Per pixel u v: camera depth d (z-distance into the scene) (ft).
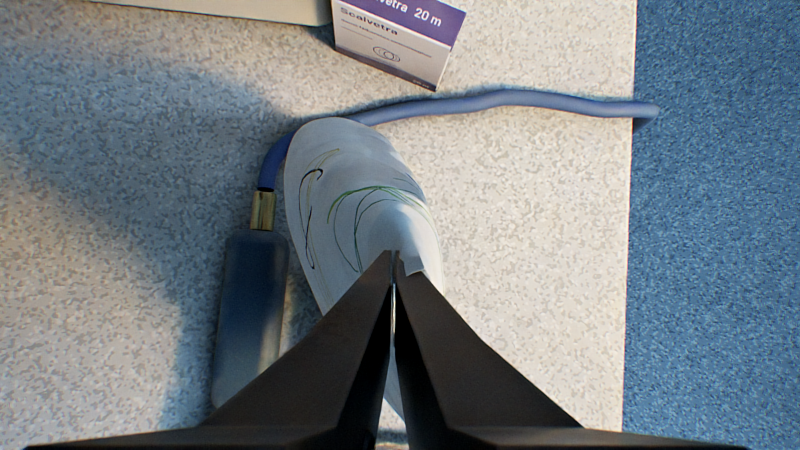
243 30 1.092
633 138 4.289
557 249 1.095
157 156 1.056
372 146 0.700
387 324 0.363
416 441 0.323
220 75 1.080
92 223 1.035
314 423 0.237
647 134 4.301
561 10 1.145
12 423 0.992
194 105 1.071
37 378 1.002
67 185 1.039
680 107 4.342
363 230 0.478
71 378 1.006
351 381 0.264
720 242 4.258
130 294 1.028
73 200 1.037
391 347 0.484
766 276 4.258
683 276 4.210
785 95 4.416
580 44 1.141
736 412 4.137
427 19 0.912
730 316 4.206
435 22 0.913
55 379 1.004
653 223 4.234
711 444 0.175
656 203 4.251
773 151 4.362
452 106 1.073
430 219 0.532
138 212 1.043
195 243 1.045
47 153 1.042
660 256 4.212
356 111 1.093
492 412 0.245
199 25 1.087
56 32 1.065
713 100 4.368
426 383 0.278
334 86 1.094
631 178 4.257
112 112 1.058
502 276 1.082
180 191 1.053
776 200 4.324
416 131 1.098
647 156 4.283
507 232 1.091
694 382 4.136
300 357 0.281
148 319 1.026
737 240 4.269
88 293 1.022
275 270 0.976
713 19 4.436
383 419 1.039
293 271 1.053
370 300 0.337
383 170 0.599
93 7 1.075
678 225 4.247
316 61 1.097
